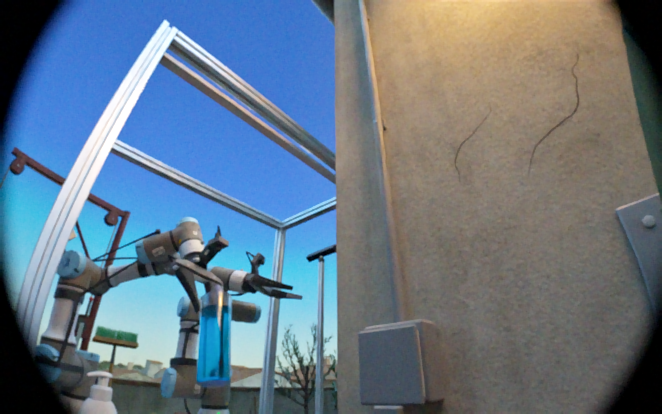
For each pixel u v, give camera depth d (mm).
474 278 410
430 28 707
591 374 279
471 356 370
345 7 1090
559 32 467
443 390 369
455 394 362
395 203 557
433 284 445
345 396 456
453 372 376
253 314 904
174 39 686
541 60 473
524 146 439
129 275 772
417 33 731
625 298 286
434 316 425
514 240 396
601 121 374
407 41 744
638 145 331
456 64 601
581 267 329
